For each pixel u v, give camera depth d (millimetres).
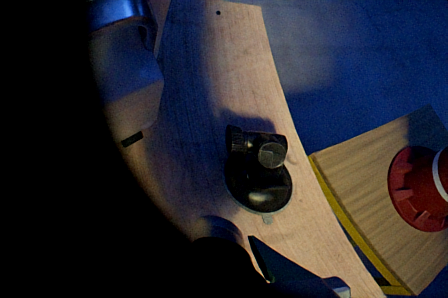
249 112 224
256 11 313
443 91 2057
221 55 241
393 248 347
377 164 476
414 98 1769
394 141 547
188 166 145
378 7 2246
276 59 1250
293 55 1343
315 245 166
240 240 90
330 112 1261
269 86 260
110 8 60
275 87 265
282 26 1417
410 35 2293
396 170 481
